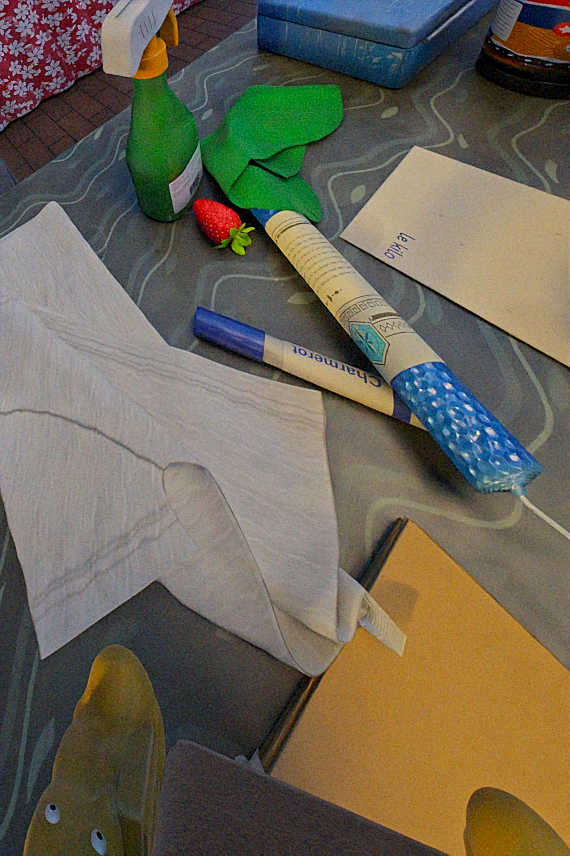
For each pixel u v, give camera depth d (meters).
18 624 0.206
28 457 0.251
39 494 0.235
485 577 0.172
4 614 0.210
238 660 0.177
